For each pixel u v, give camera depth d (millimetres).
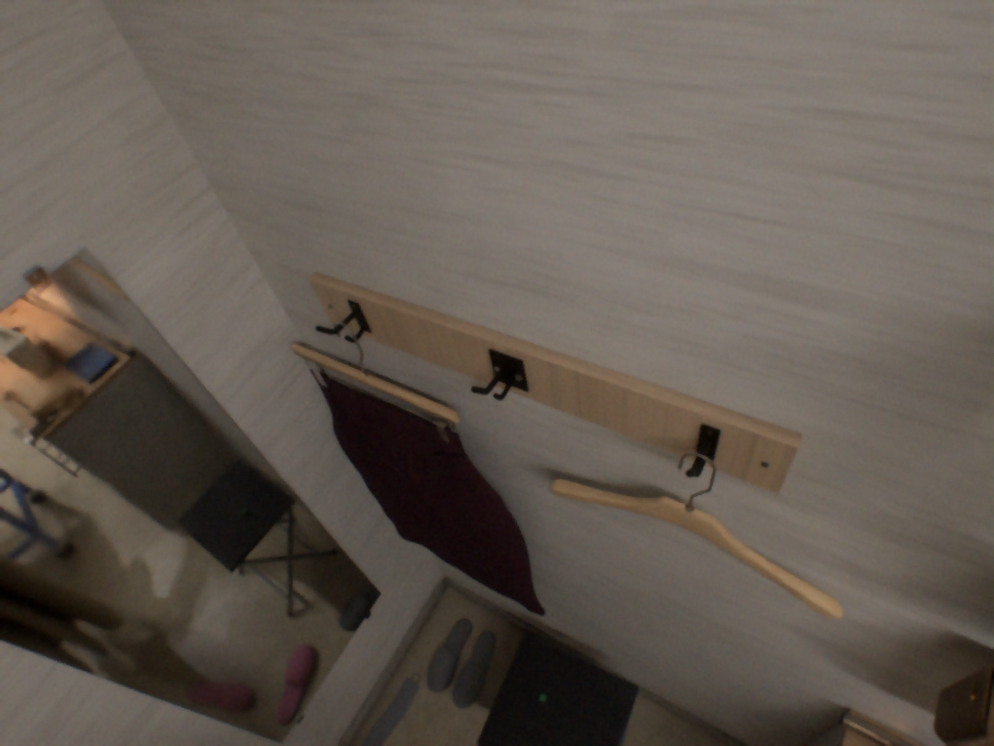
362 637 1771
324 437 1339
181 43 693
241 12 604
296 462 1284
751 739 1599
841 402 563
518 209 605
